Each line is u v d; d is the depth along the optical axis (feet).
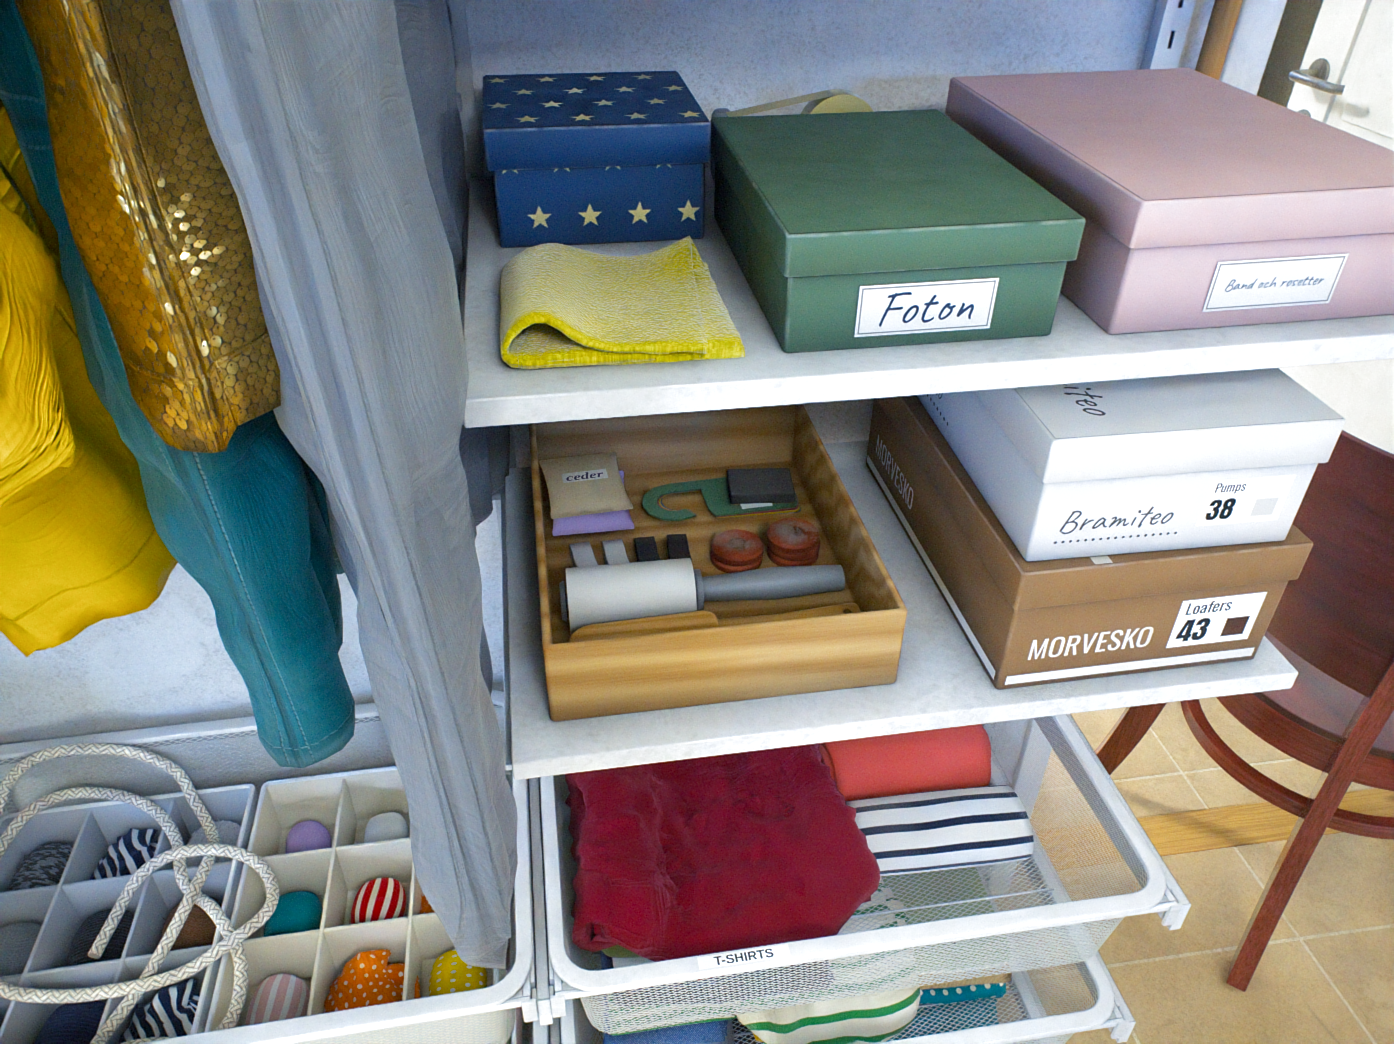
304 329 1.241
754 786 3.699
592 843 3.413
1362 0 6.238
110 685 3.791
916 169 2.189
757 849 3.516
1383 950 5.310
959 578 2.798
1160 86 2.651
